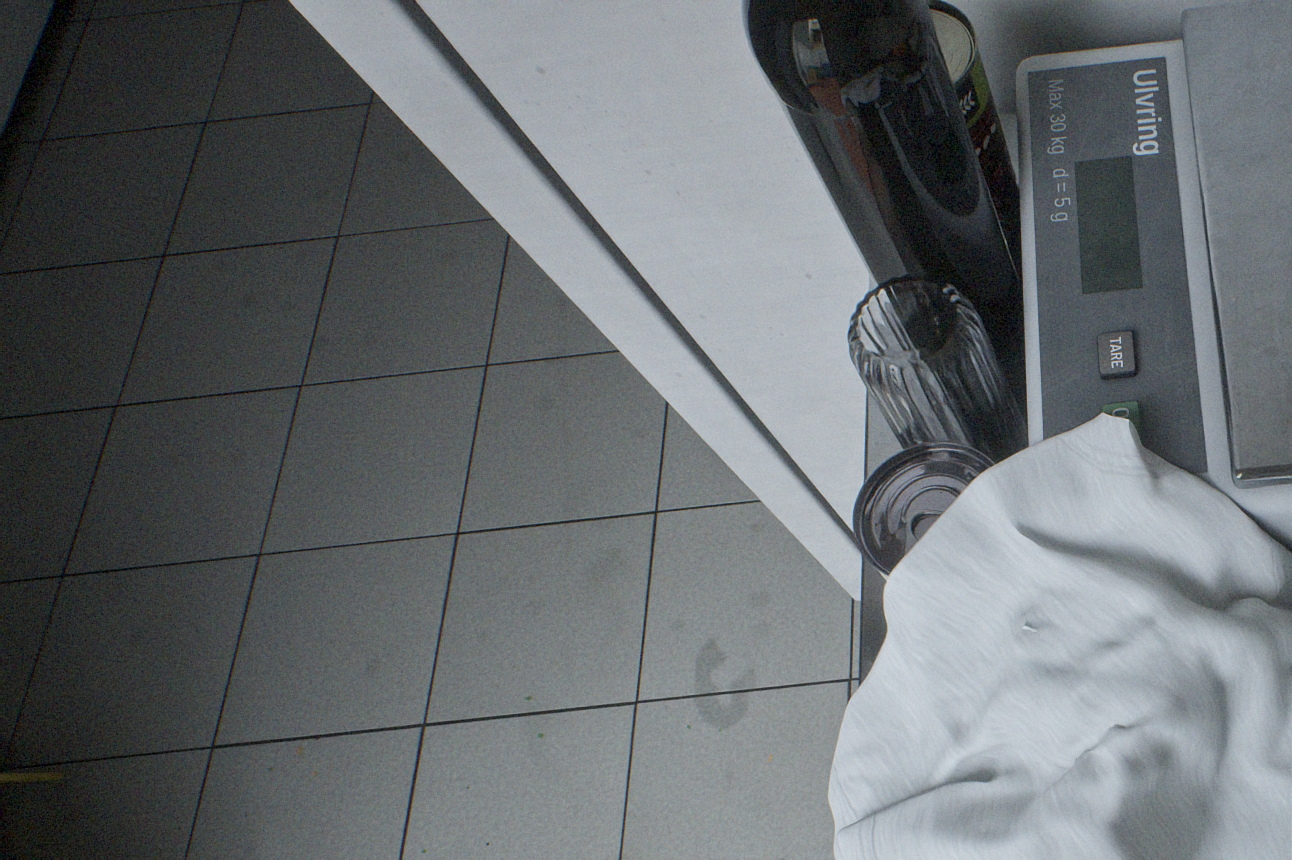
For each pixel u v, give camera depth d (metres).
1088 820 0.430
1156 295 0.517
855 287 0.826
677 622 1.496
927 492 0.503
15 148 1.881
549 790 1.420
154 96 1.909
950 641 0.492
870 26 0.408
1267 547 0.490
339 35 0.599
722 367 0.901
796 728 1.433
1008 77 0.665
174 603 1.546
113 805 1.442
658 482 1.579
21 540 1.597
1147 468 0.466
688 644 1.484
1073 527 0.479
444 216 1.777
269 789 1.440
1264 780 0.495
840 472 1.072
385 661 1.497
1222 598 0.492
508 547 1.552
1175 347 0.506
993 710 0.466
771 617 1.492
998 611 0.490
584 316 1.691
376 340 1.694
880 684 0.526
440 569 1.544
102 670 1.514
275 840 1.414
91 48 1.960
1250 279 0.497
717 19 0.611
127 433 1.655
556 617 1.508
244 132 1.867
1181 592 0.490
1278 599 0.520
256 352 1.698
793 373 0.918
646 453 1.596
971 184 0.500
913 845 0.454
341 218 1.789
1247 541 0.484
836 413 0.978
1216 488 0.480
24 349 1.723
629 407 1.627
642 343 0.863
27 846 1.428
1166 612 0.454
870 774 0.513
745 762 1.420
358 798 1.429
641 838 1.391
